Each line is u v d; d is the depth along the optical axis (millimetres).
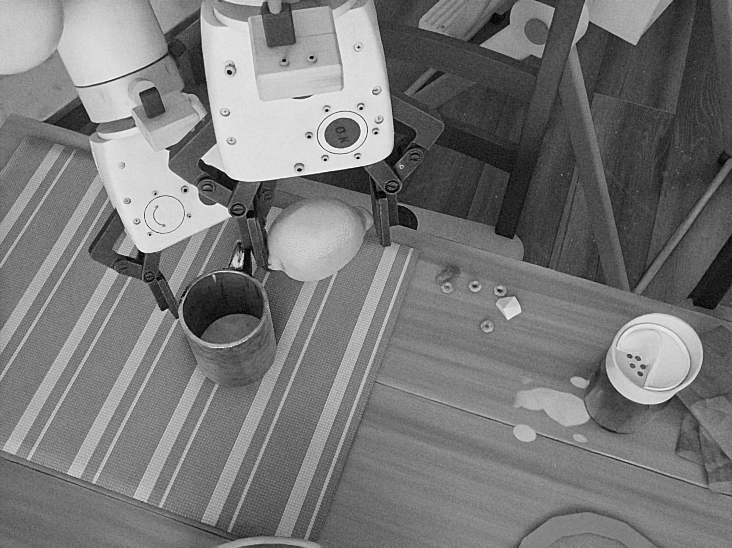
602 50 1969
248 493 685
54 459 696
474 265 800
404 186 1764
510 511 684
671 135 1843
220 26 406
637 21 1182
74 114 984
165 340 754
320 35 338
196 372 739
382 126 457
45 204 825
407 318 771
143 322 763
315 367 742
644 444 714
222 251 801
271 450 703
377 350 751
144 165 617
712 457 700
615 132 1845
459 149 1080
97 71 574
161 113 537
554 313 776
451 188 1763
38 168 846
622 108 1880
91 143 621
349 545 668
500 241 1146
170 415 718
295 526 672
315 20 342
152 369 740
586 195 1407
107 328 759
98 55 569
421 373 744
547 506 686
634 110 1878
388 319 766
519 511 684
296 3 369
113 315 766
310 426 714
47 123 881
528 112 967
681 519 682
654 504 688
